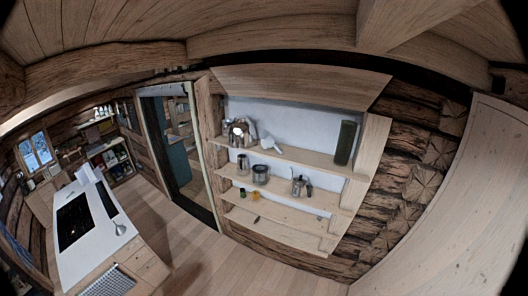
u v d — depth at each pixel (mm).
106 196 1212
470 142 293
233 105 1158
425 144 529
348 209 873
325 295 1136
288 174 1171
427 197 557
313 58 691
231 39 705
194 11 438
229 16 545
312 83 697
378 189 806
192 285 1260
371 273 887
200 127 1232
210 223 2086
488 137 178
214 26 668
